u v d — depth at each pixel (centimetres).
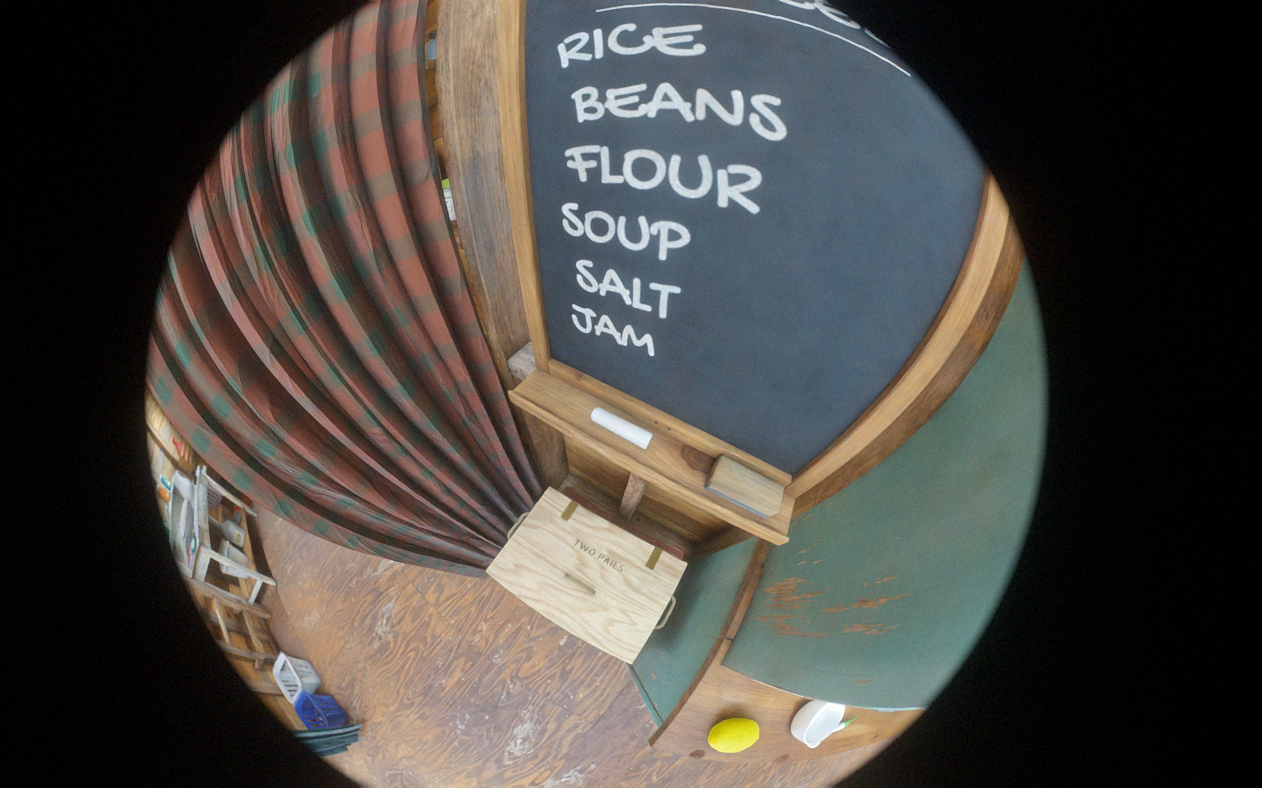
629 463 36.6
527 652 82.5
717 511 32.5
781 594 27.8
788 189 13.0
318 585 76.8
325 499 26.7
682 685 30.8
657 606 52.9
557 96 15.1
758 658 21.3
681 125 13.6
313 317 18.6
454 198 32.2
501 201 37.2
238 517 59.6
